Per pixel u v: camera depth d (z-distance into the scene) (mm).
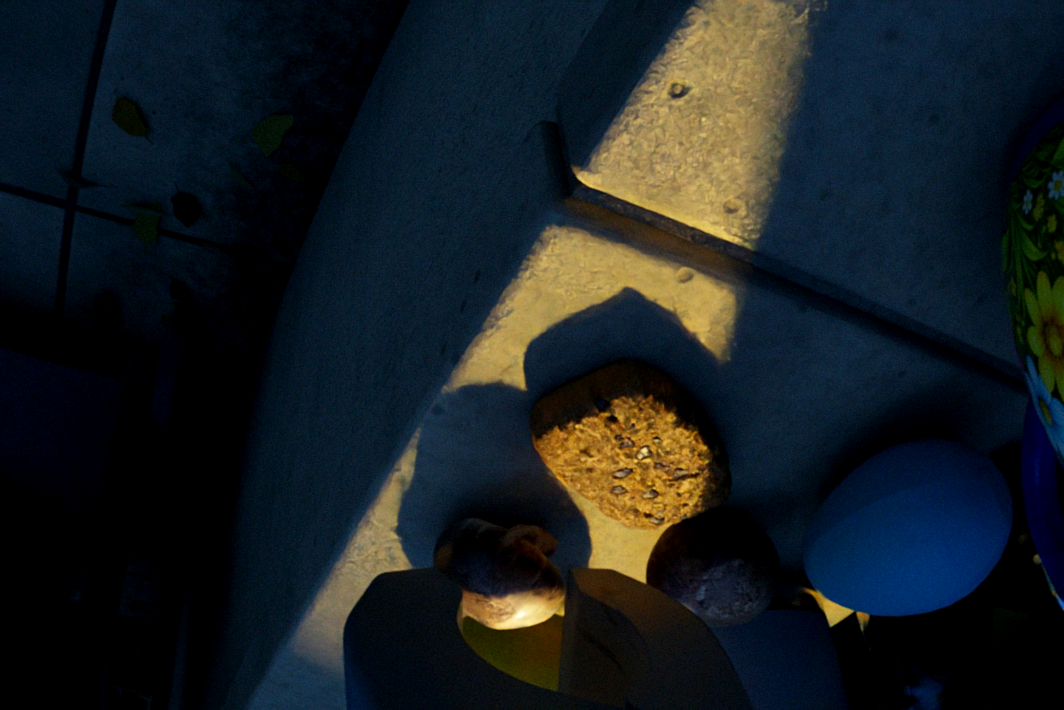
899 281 231
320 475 512
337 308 591
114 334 949
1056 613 540
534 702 147
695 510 280
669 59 173
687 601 293
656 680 156
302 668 387
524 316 225
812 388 262
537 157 218
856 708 585
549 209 204
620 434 242
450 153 417
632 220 214
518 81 349
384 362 430
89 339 949
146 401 846
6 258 835
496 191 239
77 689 620
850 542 265
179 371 841
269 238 878
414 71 570
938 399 275
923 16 168
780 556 346
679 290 224
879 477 265
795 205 207
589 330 231
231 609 785
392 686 147
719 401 261
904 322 255
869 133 192
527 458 272
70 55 672
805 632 332
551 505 295
